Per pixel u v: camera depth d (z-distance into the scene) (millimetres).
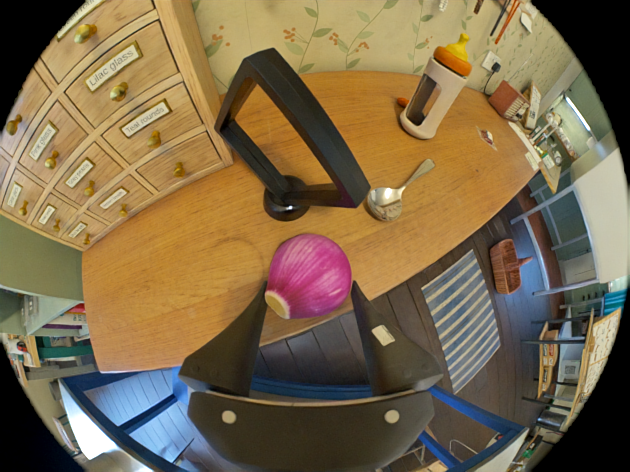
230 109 109
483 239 1074
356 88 296
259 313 118
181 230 194
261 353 842
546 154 370
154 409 375
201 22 130
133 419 251
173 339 155
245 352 87
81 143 72
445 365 801
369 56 298
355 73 323
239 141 157
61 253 145
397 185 222
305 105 82
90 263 171
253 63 62
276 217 197
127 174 141
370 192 203
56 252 132
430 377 62
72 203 105
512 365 719
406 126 244
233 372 72
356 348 858
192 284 176
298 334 877
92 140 80
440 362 811
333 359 838
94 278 164
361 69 334
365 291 181
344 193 111
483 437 483
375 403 52
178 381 569
